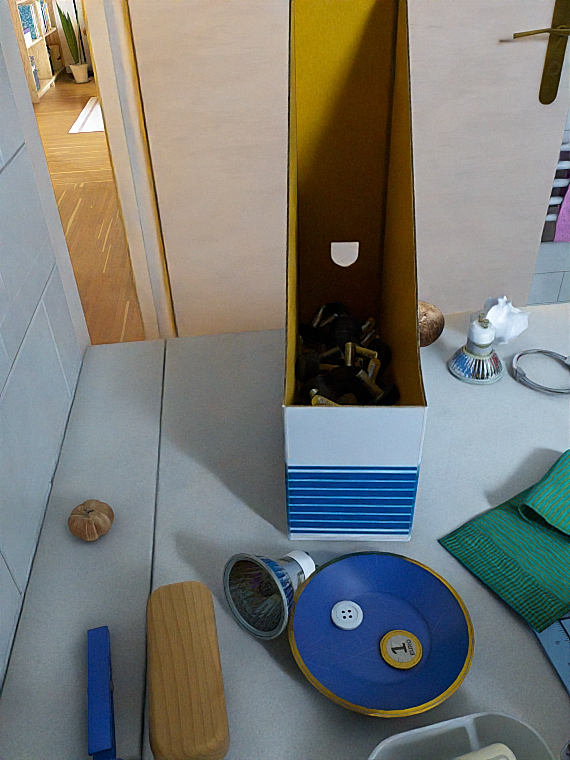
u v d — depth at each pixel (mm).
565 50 1282
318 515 394
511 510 420
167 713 287
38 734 314
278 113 1355
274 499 441
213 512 433
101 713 310
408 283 403
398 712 301
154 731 281
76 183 3871
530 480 447
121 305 2563
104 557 404
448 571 387
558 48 1279
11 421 394
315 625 349
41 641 356
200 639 318
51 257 522
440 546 402
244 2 1230
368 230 547
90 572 395
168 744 276
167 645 315
